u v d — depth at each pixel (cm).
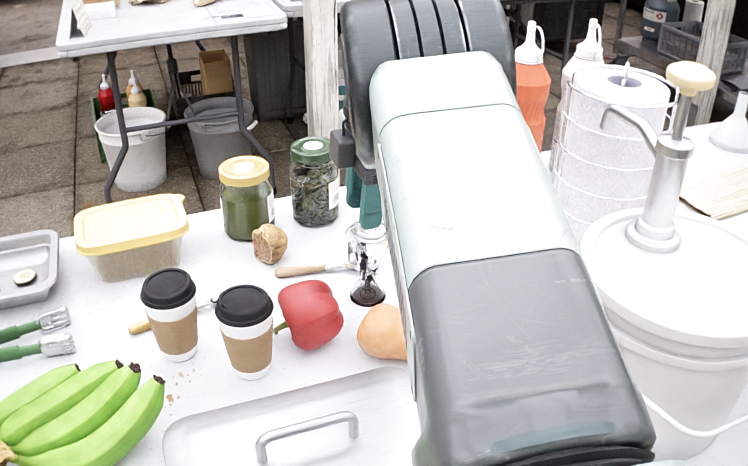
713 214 109.1
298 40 312.1
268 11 222.6
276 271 95.4
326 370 80.4
